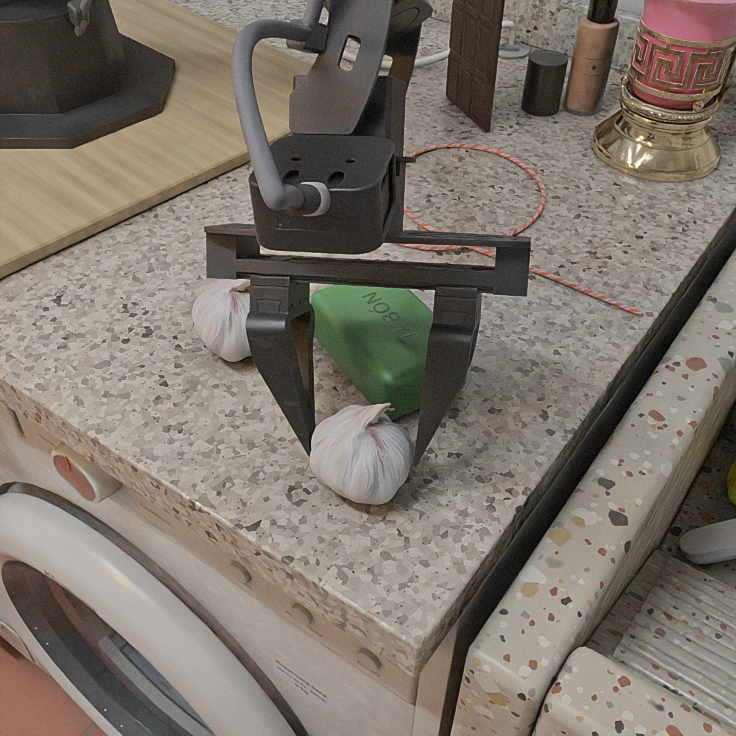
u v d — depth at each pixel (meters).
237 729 0.651
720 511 0.813
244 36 0.278
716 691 0.450
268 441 0.445
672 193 0.632
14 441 0.697
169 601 0.651
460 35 0.684
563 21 0.792
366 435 0.393
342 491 0.399
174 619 0.645
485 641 0.386
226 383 0.476
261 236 0.295
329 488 0.423
